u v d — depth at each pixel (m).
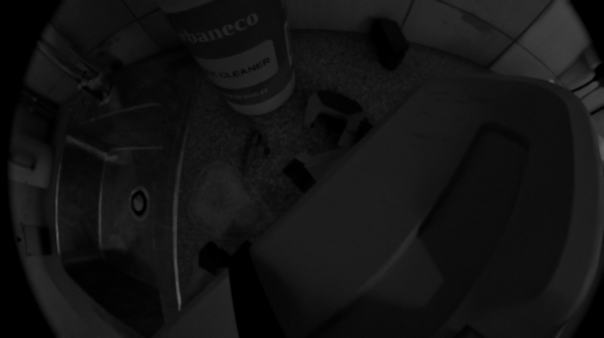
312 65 0.231
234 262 0.055
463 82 0.052
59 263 0.156
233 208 0.199
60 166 0.206
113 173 0.375
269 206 0.200
